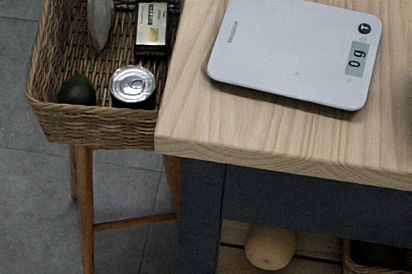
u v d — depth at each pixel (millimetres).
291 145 1106
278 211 1293
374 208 1232
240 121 1126
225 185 1255
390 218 1248
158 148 1144
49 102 1448
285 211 1289
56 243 2053
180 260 1519
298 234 1804
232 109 1135
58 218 2086
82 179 1621
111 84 1366
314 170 1118
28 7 2410
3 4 2417
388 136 1110
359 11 1211
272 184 1227
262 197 1265
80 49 1538
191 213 1353
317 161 1098
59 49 1495
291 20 1182
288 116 1128
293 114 1129
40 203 2107
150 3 1532
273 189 1239
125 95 1354
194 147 1124
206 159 1145
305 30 1173
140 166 2151
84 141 1424
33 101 1323
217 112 1134
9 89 2275
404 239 1295
